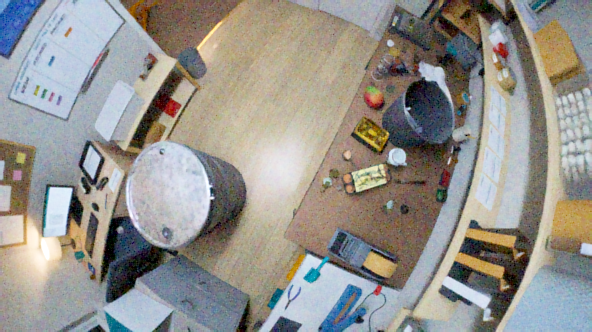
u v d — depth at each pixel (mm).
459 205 796
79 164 1037
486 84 587
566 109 145
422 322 599
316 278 839
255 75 1934
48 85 499
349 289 817
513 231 324
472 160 817
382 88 974
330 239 891
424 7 1226
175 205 966
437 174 928
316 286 865
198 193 975
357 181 917
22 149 403
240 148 1852
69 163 938
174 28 2020
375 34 1934
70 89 718
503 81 549
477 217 520
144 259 1279
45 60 387
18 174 387
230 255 1745
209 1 2072
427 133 868
